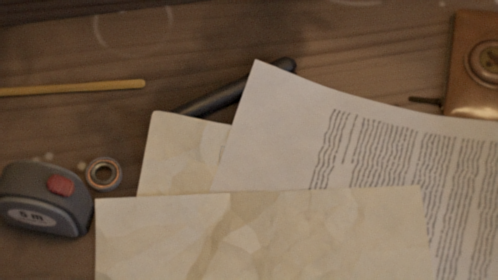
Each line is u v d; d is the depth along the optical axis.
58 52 0.944
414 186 0.878
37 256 0.852
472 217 0.863
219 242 0.854
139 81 0.920
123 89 0.925
